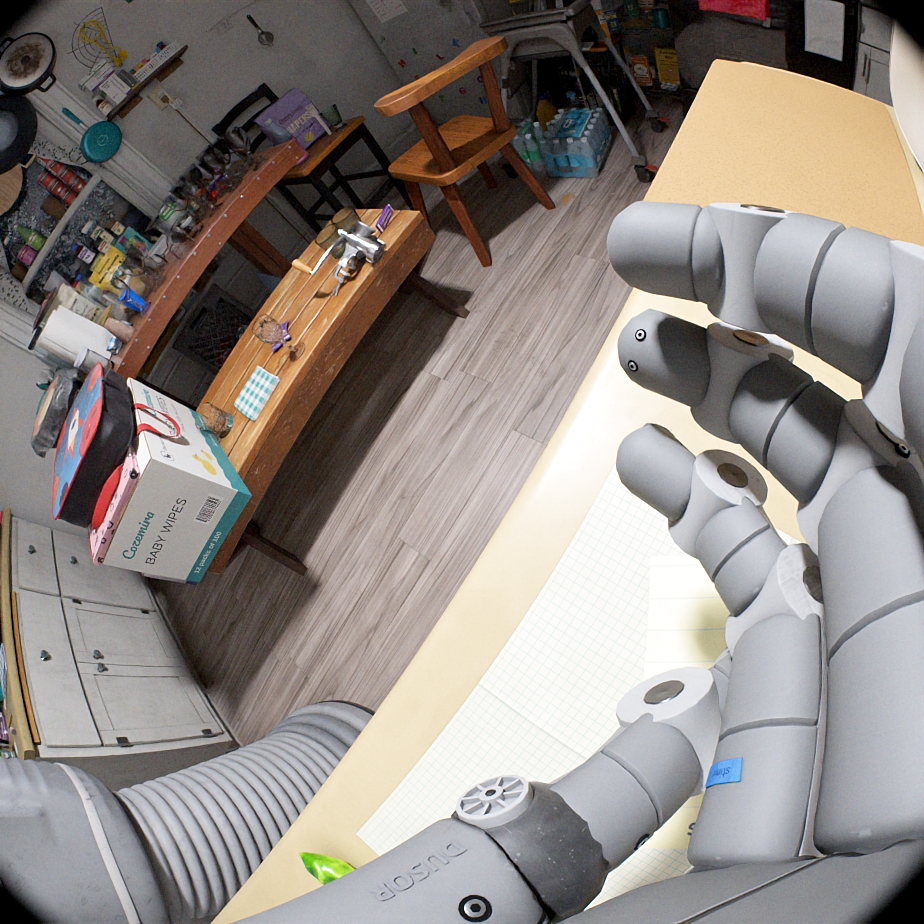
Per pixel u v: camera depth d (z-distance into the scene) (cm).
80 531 159.2
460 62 82.6
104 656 107.2
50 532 136.0
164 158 120.4
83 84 66.6
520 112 168.3
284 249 194.1
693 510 10.3
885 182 16.2
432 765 19.2
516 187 166.7
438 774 18.9
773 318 5.8
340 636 127.1
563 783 6.9
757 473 10.0
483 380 137.2
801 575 7.1
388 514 135.0
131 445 75.8
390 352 159.5
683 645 16.6
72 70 61.6
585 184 150.9
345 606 130.1
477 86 161.8
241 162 126.1
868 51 39.8
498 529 23.3
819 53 53.8
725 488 9.6
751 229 5.5
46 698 70.4
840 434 5.6
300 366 104.6
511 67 114.2
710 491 9.6
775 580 7.2
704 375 9.1
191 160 130.6
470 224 139.7
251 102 131.1
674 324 9.7
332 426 159.0
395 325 163.8
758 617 7.6
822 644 5.7
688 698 8.1
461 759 18.8
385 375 156.3
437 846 5.4
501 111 108.7
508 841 5.4
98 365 80.5
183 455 84.0
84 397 77.7
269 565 149.9
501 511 119.6
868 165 17.2
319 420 163.4
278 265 153.9
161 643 139.8
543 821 5.8
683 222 6.7
